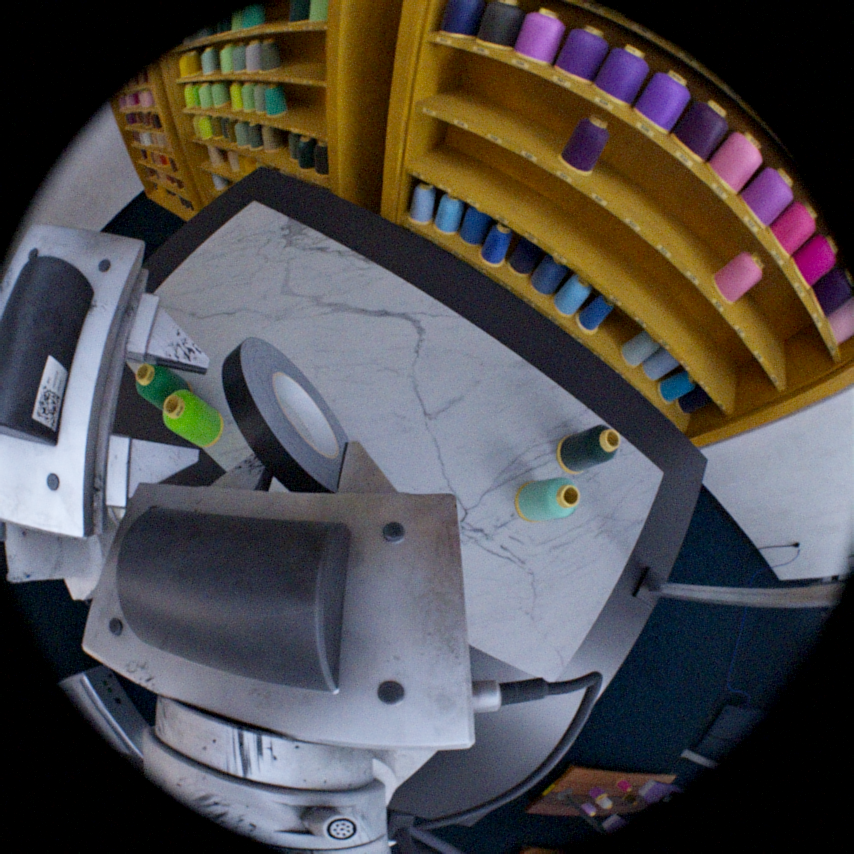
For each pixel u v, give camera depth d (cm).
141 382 37.3
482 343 57.1
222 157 95.1
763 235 27.0
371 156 71.5
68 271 6.7
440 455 51.4
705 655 122.1
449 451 51.7
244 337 52.1
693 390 67.4
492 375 55.8
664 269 58.7
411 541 9.7
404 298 57.5
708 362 58.6
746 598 27.2
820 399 31.5
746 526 134.2
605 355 73.5
